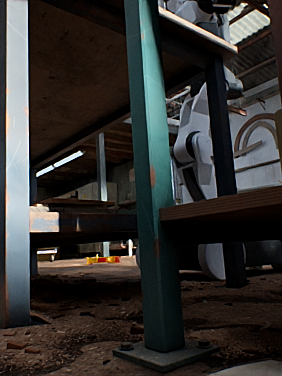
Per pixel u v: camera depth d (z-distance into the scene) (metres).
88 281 1.566
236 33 10.226
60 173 9.272
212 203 0.392
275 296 0.878
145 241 0.468
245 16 9.598
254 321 0.613
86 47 1.083
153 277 0.451
